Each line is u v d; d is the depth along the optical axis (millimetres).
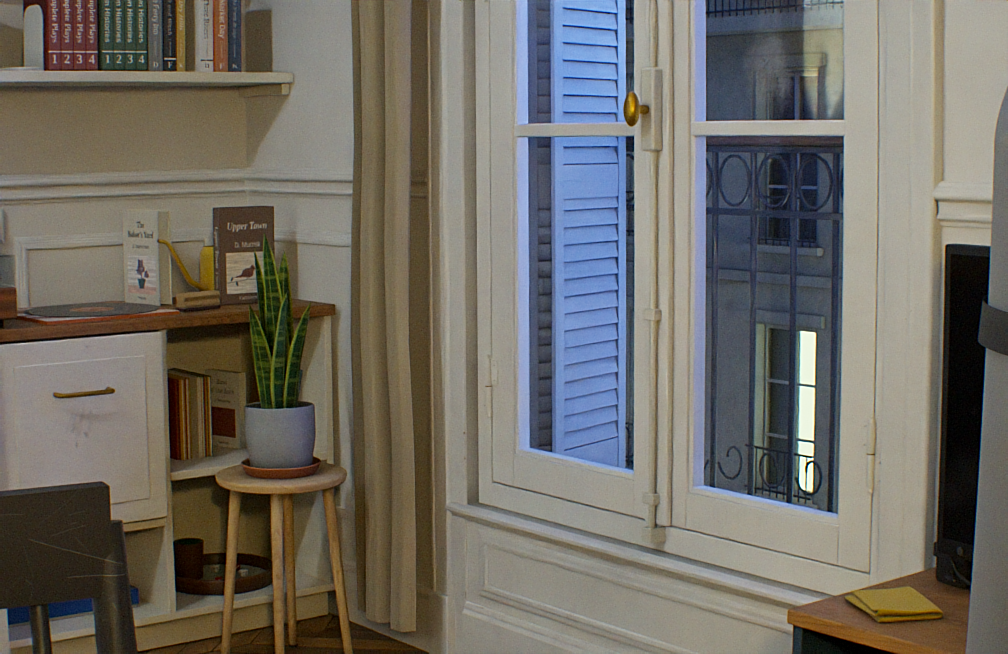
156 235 3776
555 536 3245
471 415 3498
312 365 3866
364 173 3479
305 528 3946
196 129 4042
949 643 2082
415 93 3550
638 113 2949
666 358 3024
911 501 2560
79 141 3852
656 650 3068
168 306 3775
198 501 4087
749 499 2918
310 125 3889
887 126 2560
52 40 3569
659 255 3019
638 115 2951
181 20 3758
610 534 3202
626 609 3134
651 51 2975
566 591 3270
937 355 2518
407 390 3426
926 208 2491
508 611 3423
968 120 2444
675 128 2985
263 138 4064
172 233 4016
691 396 3012
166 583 3617
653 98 2969
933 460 2535
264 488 3365
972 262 2215
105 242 3903
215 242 3797
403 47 3359
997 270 469
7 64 3723
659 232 3015
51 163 3813
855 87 2651
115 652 1111
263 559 3968
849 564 2732
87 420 3437
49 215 3821
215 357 4086
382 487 3526
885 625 2171
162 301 3796
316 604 3904
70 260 3858
